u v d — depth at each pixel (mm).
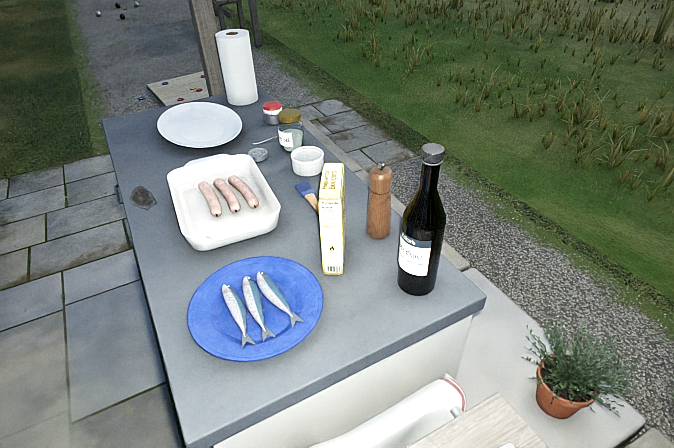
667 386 1633
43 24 6076
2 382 1725
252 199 1042
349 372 739
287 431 790
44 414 1616
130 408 1625
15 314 1996
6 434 1561
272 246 958
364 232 986
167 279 888
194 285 873
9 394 1684
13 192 2788
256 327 781
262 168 1214
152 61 4712
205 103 1510
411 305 817
